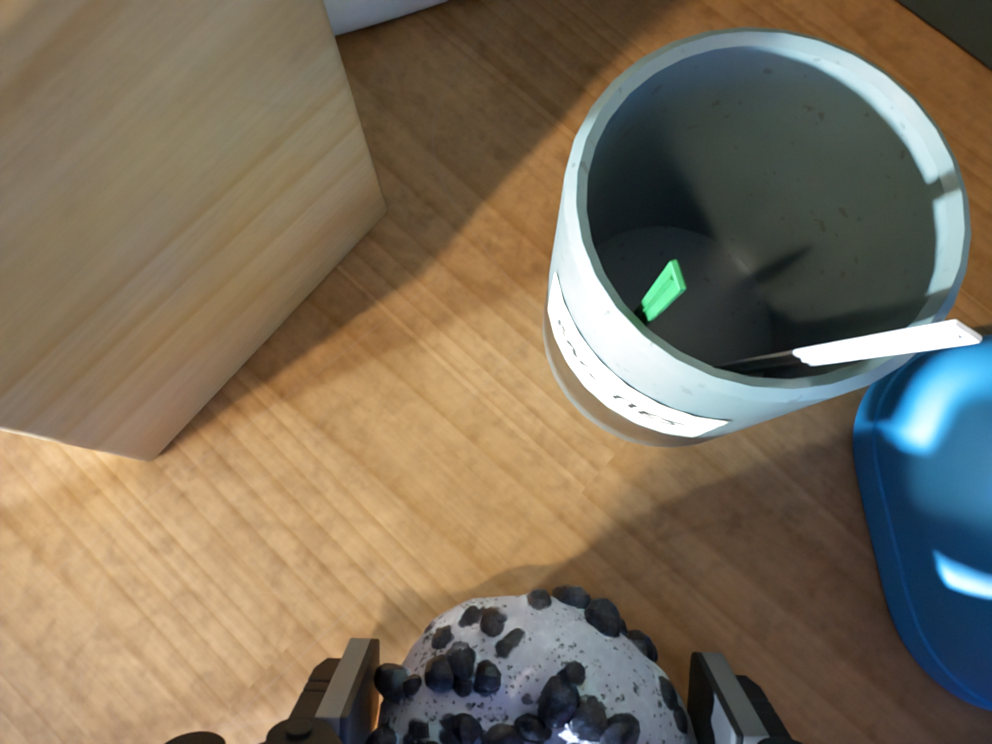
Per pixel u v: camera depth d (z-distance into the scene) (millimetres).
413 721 166
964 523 172
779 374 192
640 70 138
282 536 203
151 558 202
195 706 194
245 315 193
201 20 115
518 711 165
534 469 207
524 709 165
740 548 203
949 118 232
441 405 211
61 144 110
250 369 214
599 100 138
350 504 205
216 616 199
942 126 231
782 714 194
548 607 179
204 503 205
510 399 212
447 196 226
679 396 138
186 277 159
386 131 230
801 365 130
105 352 154
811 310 186
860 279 162
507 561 202
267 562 202
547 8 240
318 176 176
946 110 232
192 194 142
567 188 134
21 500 205
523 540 203
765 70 147
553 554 202
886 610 199
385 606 199
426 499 206
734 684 168
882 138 145
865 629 198
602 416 192
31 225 115
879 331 142
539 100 233
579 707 162
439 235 223
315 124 160
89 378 155
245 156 148
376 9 229
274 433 210
